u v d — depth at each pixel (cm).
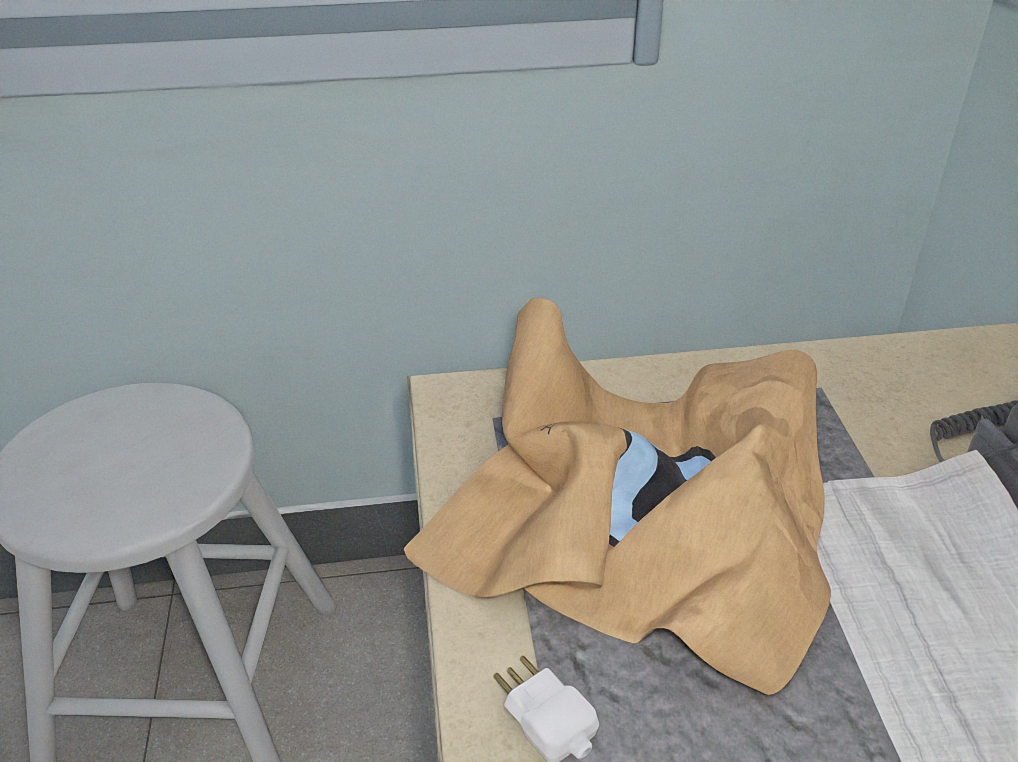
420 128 119.9
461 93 117.9
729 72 120.9
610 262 135.2
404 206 125.9
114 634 152.3
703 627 56.9
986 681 58.5
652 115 122.9
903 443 74.9
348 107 117.2
